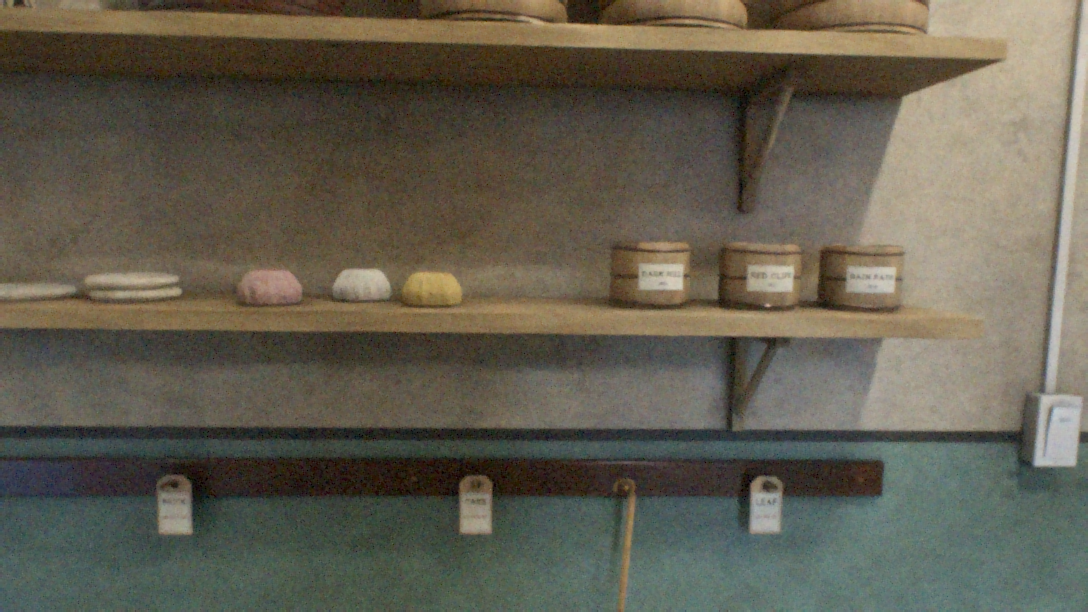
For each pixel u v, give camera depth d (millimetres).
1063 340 1163
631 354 1135
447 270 1107
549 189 1100
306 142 1077
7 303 889
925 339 1153
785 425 1159
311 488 1118
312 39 837
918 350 1154
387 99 1075
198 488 1110
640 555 1171
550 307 955
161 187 1075
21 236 1074
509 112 1085
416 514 1147
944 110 1113
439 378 1126
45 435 1107
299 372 1115
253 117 1069
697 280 1126
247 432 1121
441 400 1130
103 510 1125
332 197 1087
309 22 834
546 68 960
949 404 1167
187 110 1064
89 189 1071
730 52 862
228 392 1114
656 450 1153
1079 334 1163
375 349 1116
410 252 1102
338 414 1125
